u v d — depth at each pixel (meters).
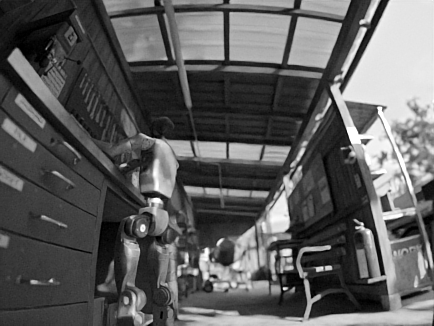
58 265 0.536
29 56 0.877
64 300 0.526
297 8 1.884
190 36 2.339
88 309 0.633
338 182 2.328
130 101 2.753
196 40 2.413
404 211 1.708
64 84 1.430
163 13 1.945
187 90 2.660
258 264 7.928
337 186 2.349
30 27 0.916
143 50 2.527
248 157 4.748
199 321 1.779
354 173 1.991
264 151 4.390
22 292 0.383
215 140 4.016
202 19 2.142
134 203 1.201
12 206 0.403
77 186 0.684
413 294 1.481
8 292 0.343
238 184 6.152
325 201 2.539
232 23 2.163
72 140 0.660
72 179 0.659
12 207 0.403
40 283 0.411
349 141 1.967
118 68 2.366
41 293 0.444
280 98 3.117
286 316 1.761
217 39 2.357
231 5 1.901
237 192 6.735
